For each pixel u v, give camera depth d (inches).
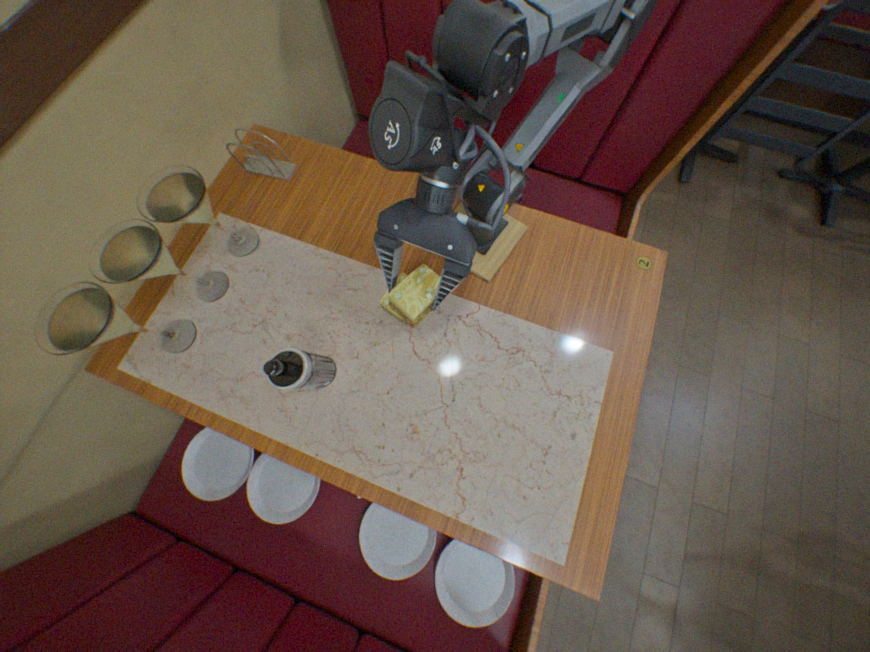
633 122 29.03
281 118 30.32
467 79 9.24
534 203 37.20
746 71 22.06
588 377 20.75
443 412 20.21
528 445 19.59
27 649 16.61
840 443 46.23
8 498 19.67
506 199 12.07
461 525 18.43
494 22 8.26
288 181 25.58
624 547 42.80
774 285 53.60
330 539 27.51
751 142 42.08
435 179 11.40
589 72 14.68
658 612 40.62
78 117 16.95
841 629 39.73
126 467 27.18
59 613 18.84
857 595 40.76
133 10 17.51
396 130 8.86
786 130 63.33
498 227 23.26
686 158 59.24
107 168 18.96
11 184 15.46
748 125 63.75
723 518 43.64
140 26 18.05
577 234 23.89
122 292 22.19
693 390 48.72
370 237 24.00
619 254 23.38
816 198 58.58
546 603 41.07
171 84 20.62
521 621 25.92
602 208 36.92
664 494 44.61
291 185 25.46
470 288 22.72
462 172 11.66
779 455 45.88
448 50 9.03
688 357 50.20
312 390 20.69
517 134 16.62
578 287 22.65
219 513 28.16
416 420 20.09
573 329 21.76
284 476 28.66
